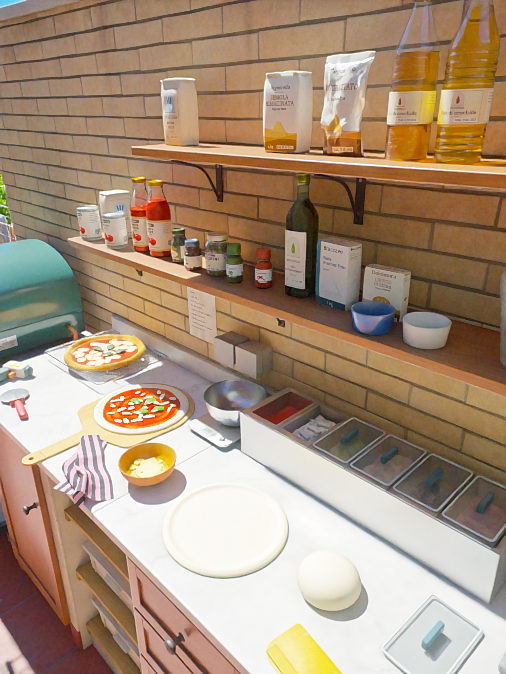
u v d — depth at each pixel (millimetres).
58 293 2186
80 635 1873
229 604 1025
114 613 1615
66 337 2312
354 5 1090
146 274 1977
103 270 2211
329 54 1167
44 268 2188
